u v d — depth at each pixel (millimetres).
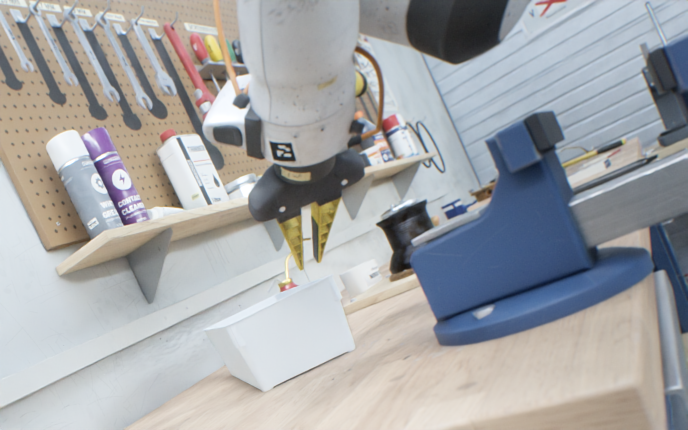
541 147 433
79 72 1255
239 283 1443
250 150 534
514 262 485
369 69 2736
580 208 461
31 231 1073
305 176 553
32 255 1059
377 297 1091
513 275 489
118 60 1363
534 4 3173
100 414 1063
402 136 2401
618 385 295
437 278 526
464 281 513
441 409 382
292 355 742
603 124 3185
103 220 1045
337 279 1873
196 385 1195
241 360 787
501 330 475
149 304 1234
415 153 2474
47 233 1066
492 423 338
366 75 2520
